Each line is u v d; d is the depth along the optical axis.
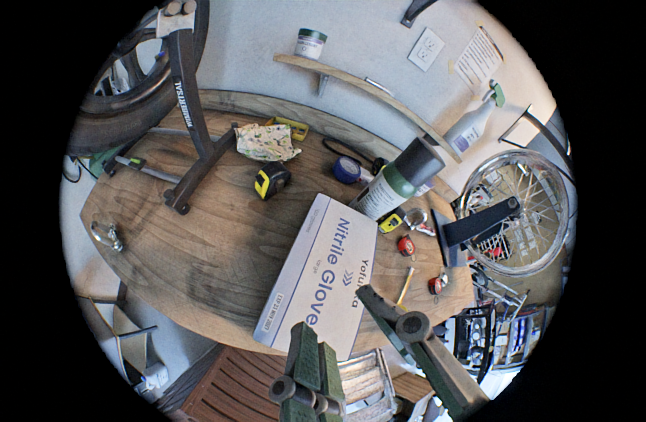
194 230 0.162
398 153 0.424
